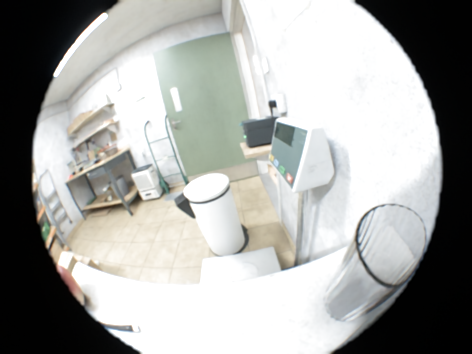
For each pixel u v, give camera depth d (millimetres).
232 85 1661
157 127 2025
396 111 130
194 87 1619
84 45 546
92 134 1691
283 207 1094
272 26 423
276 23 382
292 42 360
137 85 1724
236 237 1030
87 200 2109
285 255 959
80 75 1158
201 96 1674
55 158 1279
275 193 1701
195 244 1232
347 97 247
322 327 64
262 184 1951
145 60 1579
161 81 1526
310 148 314
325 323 67
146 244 1285
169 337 72
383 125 172
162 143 2130
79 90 1471
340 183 356
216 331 86
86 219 1892
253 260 875
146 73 1671
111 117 1850
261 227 1280
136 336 56
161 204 1996
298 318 84
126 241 1338
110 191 2182
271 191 1757
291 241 978
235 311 107
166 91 1588
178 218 1632
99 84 1563
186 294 129
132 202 2226
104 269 917
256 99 1795
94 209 2239
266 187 1861
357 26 108
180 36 1499
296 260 680
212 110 1759
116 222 1720
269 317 94
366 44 122
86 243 1263
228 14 997
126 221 1717
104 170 1520
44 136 849
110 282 130
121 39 1105
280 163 459
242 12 940
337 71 243
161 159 2020
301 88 435
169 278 912
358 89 205
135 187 2245
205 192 851
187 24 1418
